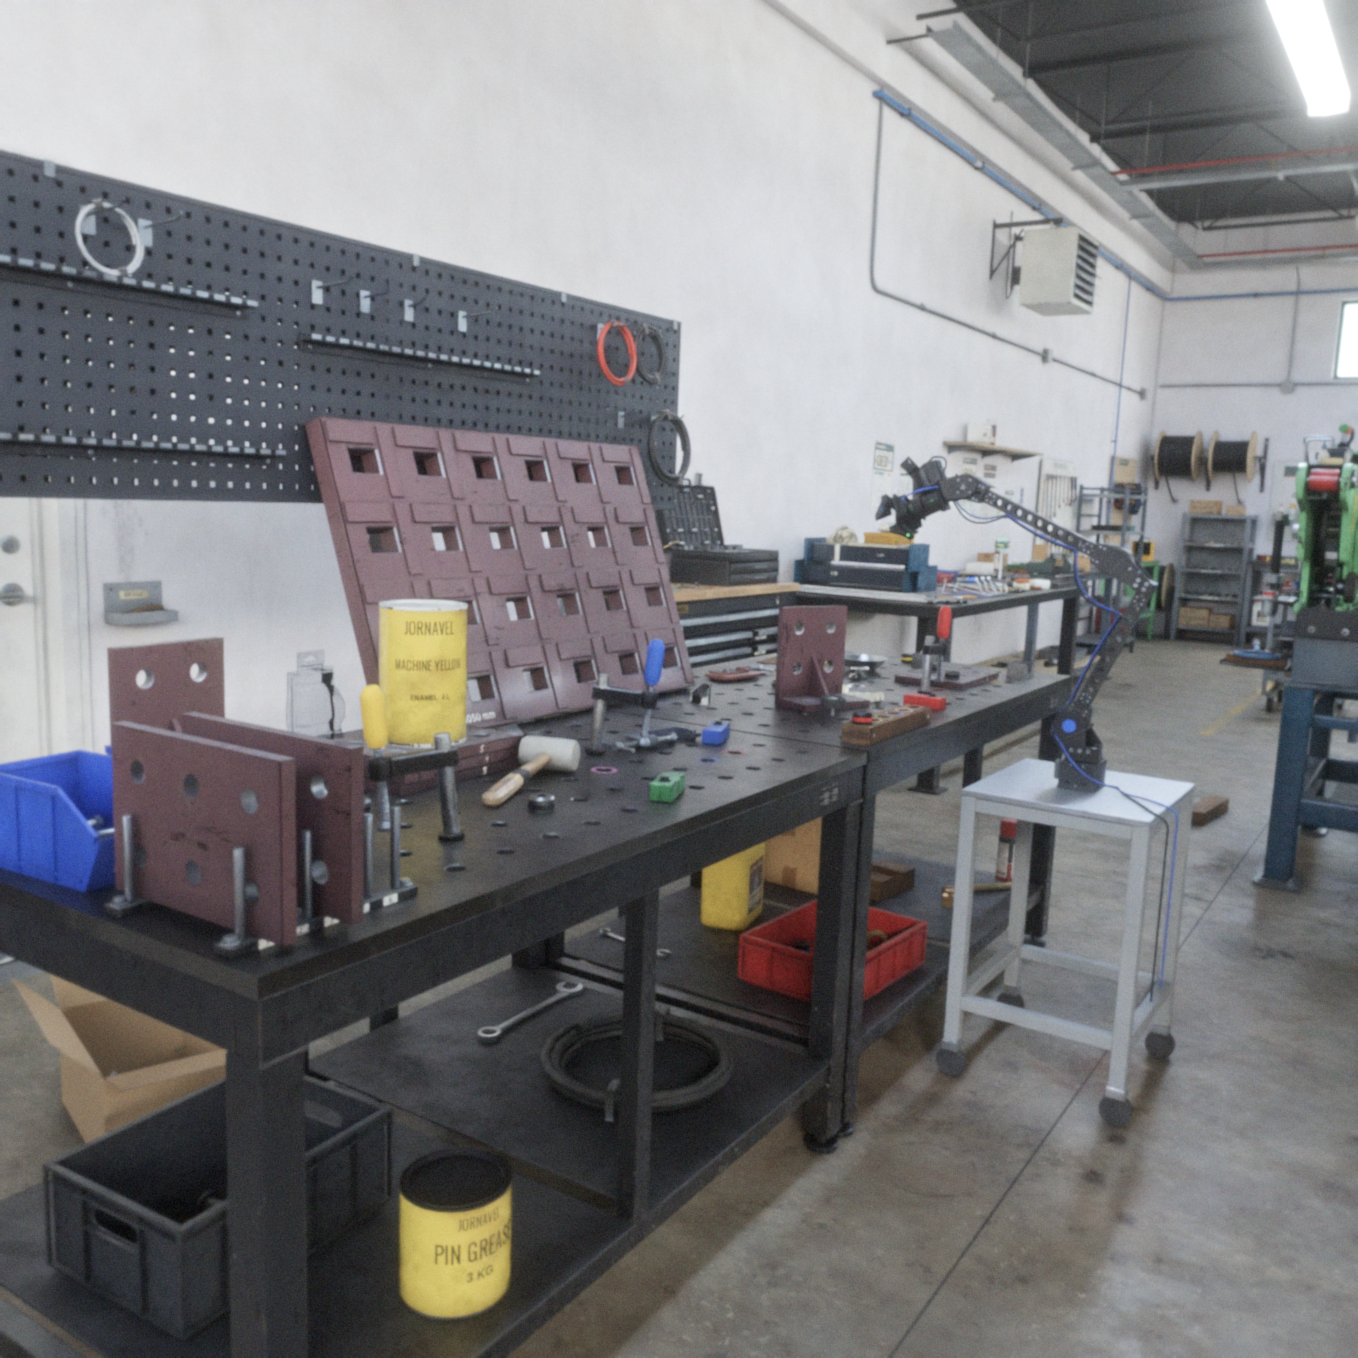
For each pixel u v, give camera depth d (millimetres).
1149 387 13342
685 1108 2301
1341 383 12541
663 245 5438
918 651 8174
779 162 6200
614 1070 2469
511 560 2684
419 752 1720
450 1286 1702
